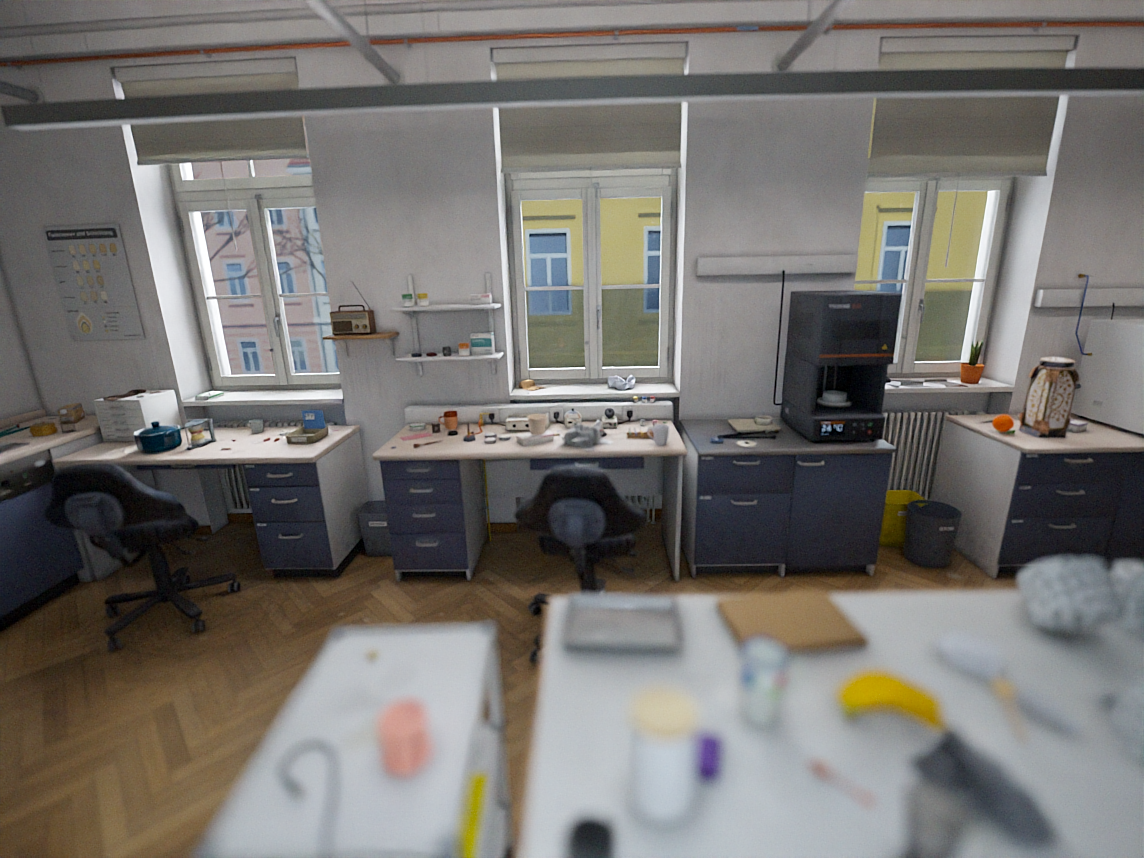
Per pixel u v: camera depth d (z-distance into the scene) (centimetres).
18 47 296.5
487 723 148.4
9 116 238.0
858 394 317.7
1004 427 303.8
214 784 192.6
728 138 308.5
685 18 287.3
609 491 214.1
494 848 143.1
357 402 356.7
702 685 118.7
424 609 293.7
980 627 134.7
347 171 317.5
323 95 233.7
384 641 135.6
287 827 89.4
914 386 348.8
